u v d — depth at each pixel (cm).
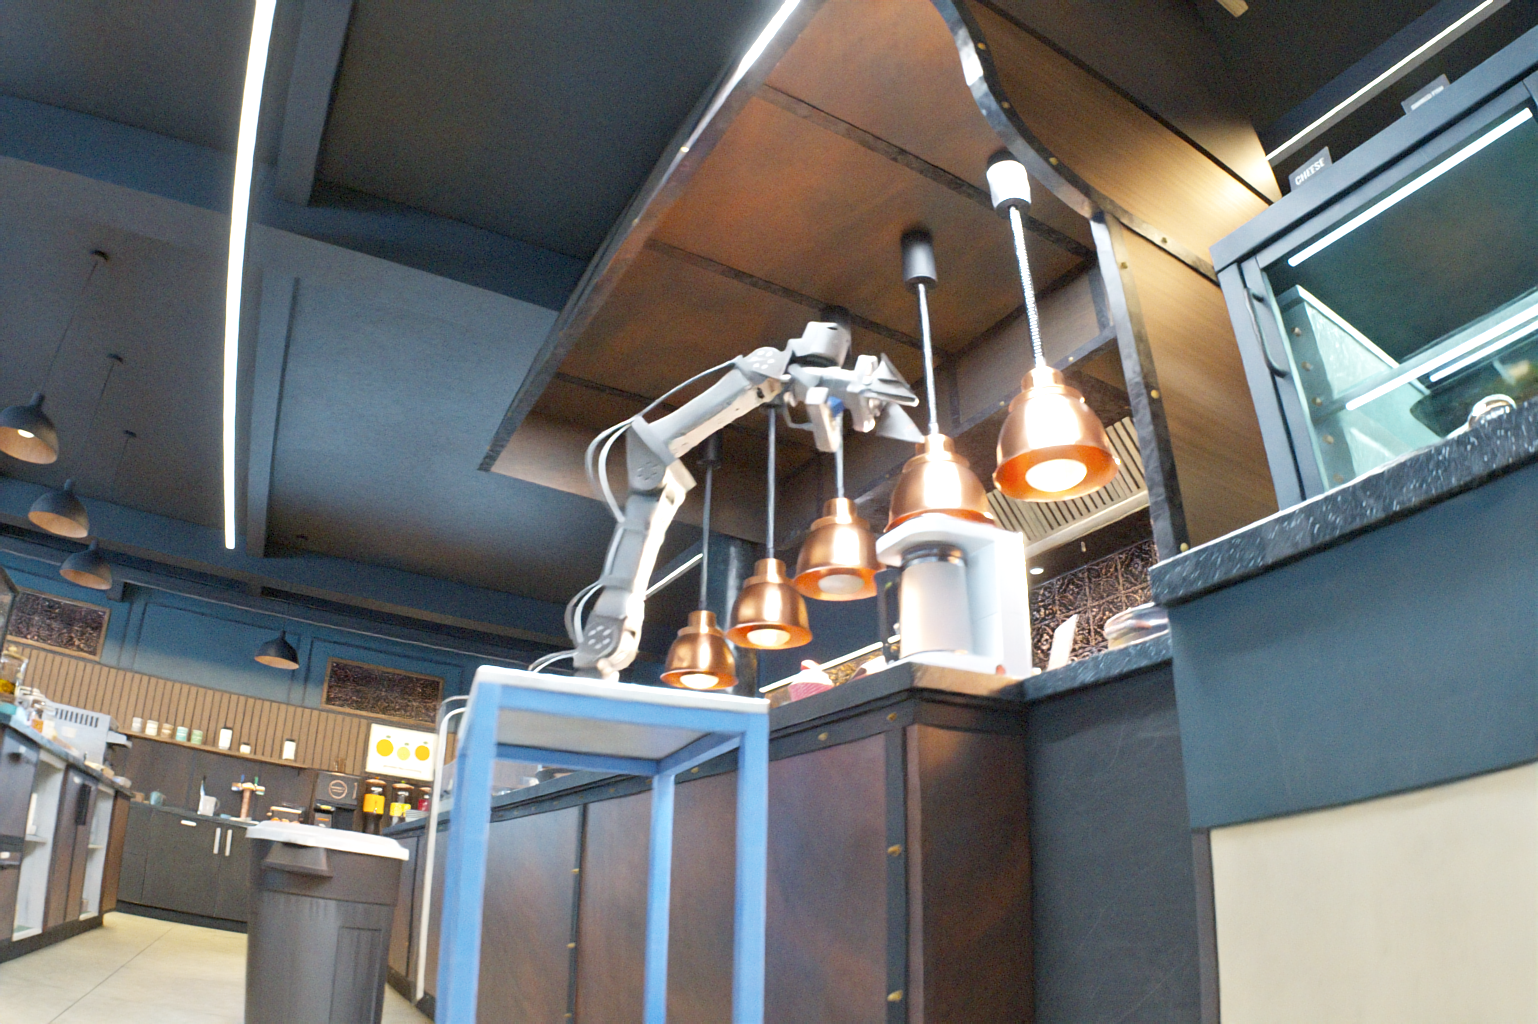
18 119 264.2
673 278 267.4
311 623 784.0
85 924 401.3
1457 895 52.2
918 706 114.9
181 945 446.5
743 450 364.5
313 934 240.6
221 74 273.8
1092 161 141.2
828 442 141.1
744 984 98.7
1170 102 176.9
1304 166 111.3
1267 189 190.4
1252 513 125.8
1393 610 63.1
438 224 346.6
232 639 740.2
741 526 367.0
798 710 134.6
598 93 294.6
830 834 124.1
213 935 545.8
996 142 214.3
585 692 106.6
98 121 282.4
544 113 302.3
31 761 251.6
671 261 260.2
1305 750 67.2
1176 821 97.8
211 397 476.3
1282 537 72.2
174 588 667.6
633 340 296.7
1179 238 148.0
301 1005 231.1
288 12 253.8
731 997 135.3
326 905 245.6
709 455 337.7
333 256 325.5
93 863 422.9
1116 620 140.3
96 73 264.1
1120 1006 96.1
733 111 173.3
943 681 116.1
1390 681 61.9
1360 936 58.1
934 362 304.9
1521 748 50.9
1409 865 56.5
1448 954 51.3
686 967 150.4
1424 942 53.3
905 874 107.7
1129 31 182.9
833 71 196.6
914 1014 99.5
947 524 136.3
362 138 308.5
